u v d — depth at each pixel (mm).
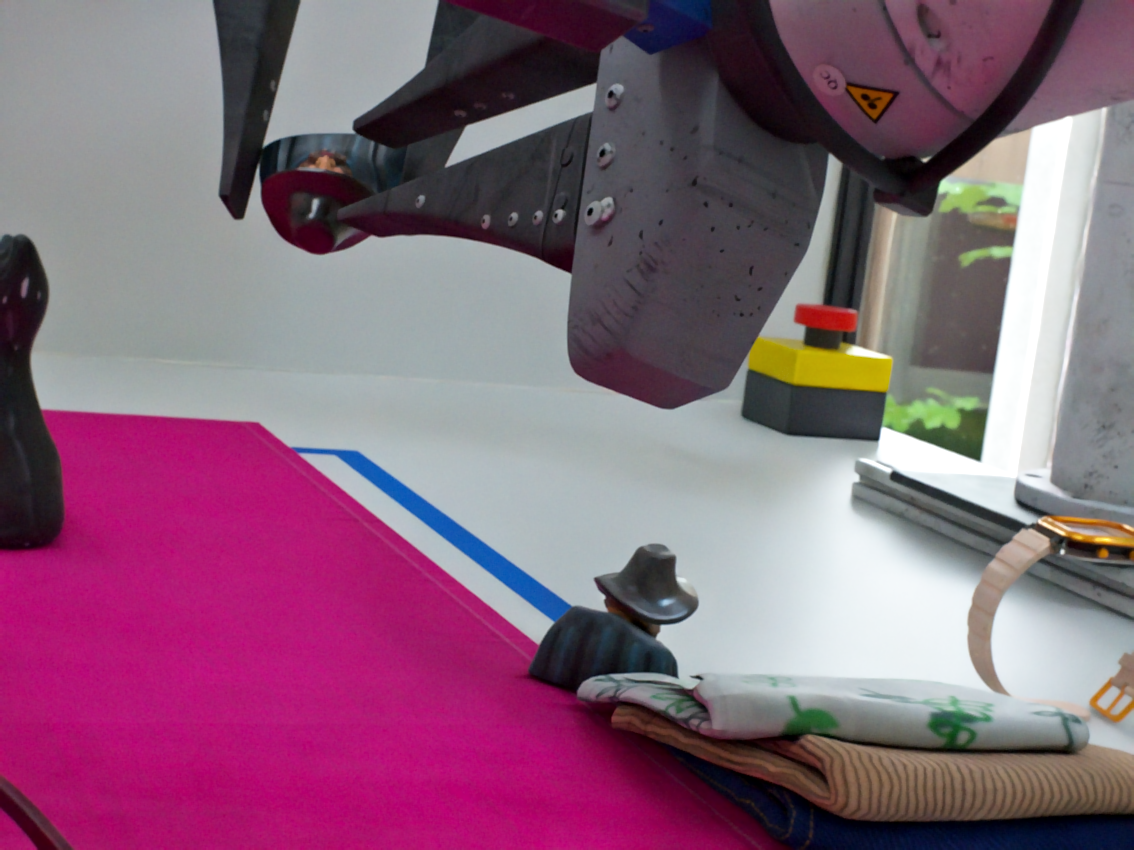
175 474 961
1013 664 802
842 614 851
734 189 479
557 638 688
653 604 685
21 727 582
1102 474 987
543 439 1200
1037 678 785
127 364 1291
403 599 780
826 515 1070
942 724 583
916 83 436
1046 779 569
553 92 575
